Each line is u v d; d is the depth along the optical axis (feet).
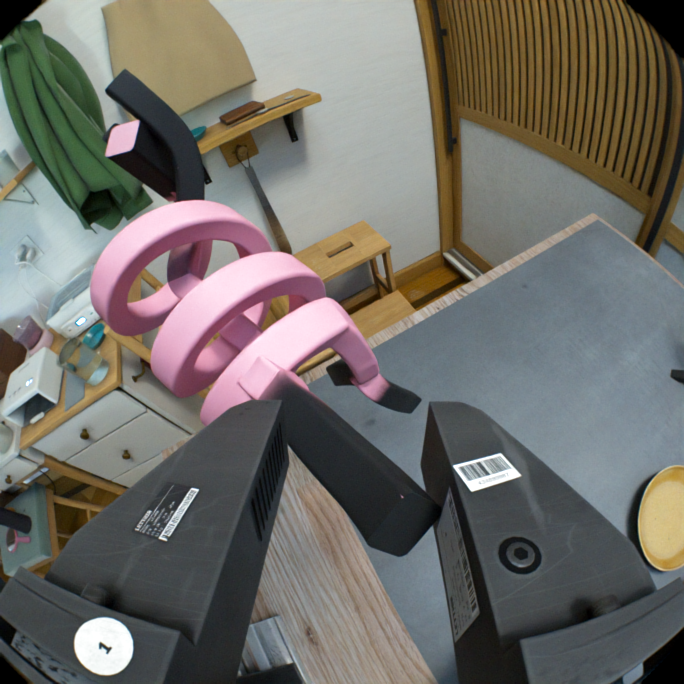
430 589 1.109
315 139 3.113
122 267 0.491
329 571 1.249
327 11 2.137
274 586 1.255
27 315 2.883
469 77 2.650
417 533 0.247
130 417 2.575
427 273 5.299
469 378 1.570
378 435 1.535
